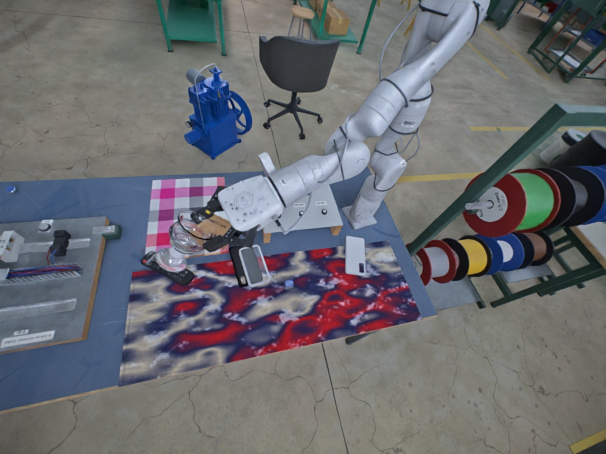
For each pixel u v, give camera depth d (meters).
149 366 0.693
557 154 3.047
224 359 0.731
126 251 0.851
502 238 1.428
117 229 0.856
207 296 0.816
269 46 2.033
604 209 0.916
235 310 0.808
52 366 0.659
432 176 2.662
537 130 0.653
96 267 0.785
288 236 0.988
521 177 0.827
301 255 0.951
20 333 0.660
